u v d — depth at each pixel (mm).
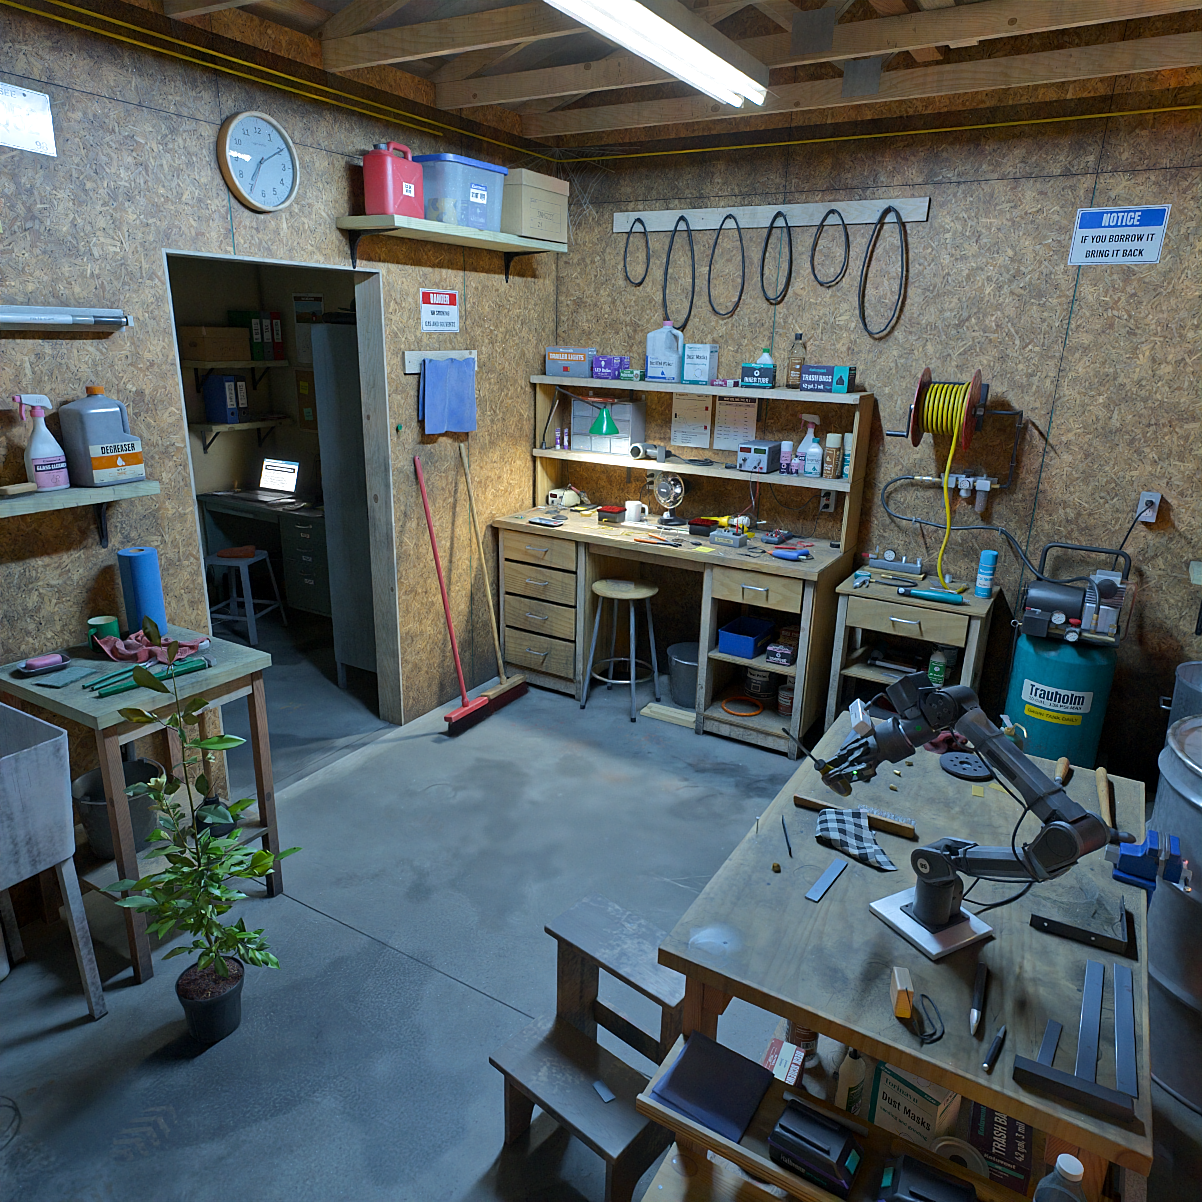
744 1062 1546
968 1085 1303
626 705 4433
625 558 4571
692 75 2681
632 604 4145
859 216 3736
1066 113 3304
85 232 2545
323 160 3204
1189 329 3273
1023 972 1517
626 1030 2153
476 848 3199
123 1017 2408
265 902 2882
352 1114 2130
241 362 5437
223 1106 2146
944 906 1590
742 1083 1512
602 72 3238
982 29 2613
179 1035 2351
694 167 4066
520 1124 2078
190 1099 2163
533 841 3251
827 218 3804
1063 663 3351
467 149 3841
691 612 4663
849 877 1762
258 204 2956
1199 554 3431
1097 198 3318
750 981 1475
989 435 3704
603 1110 1866
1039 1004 1447
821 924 1621
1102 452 3510
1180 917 2190
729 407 4261
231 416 5450
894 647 4141
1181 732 2353
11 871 2106
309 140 3139
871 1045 1372
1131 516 3514
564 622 4359
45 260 2468
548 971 2605
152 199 2694
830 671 4126
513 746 3974
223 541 5751
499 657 4341
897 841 1891
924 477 3836
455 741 4007
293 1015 2423
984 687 3974
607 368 4332
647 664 4448
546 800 3531
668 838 3292
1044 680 3408
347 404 4016
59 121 2441
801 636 3738
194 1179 1969
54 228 2474
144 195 2671
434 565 4137
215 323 5498
